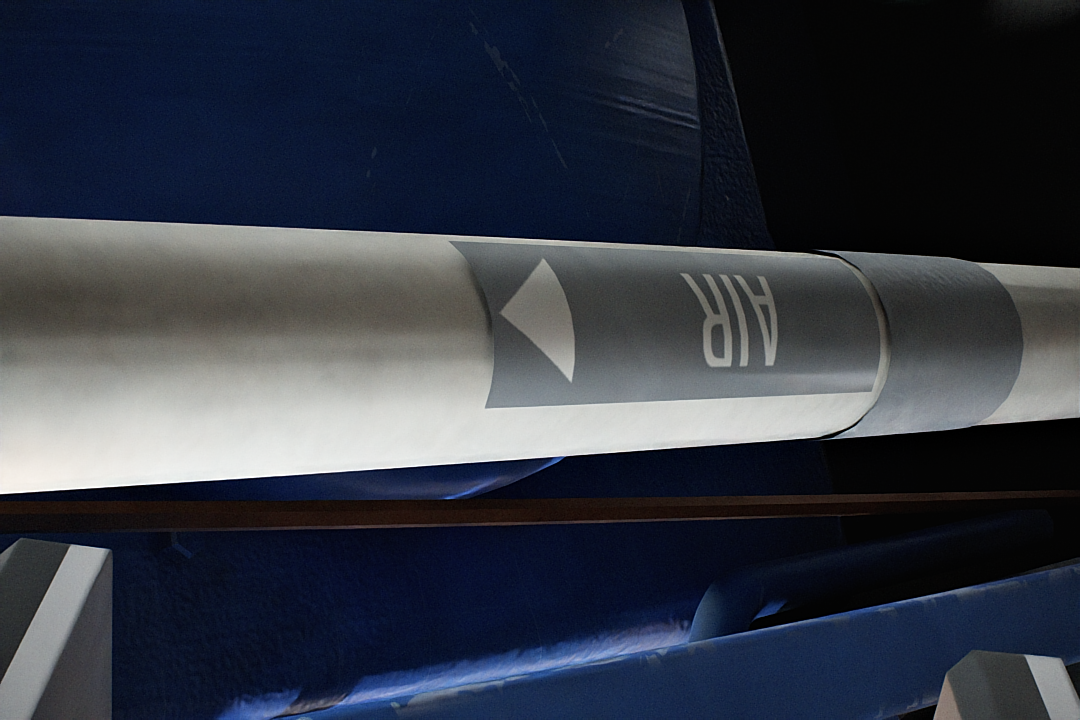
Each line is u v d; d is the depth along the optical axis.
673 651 0.473
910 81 1.745
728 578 1.073
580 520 0.766
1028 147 1.670
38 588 0.146
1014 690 0.150
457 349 0.282
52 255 0.236
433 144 0.885
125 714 0.814
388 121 0.867
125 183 0.774
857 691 0.521
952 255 1.721
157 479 0.259
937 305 0.379
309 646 0.892
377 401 0.272
